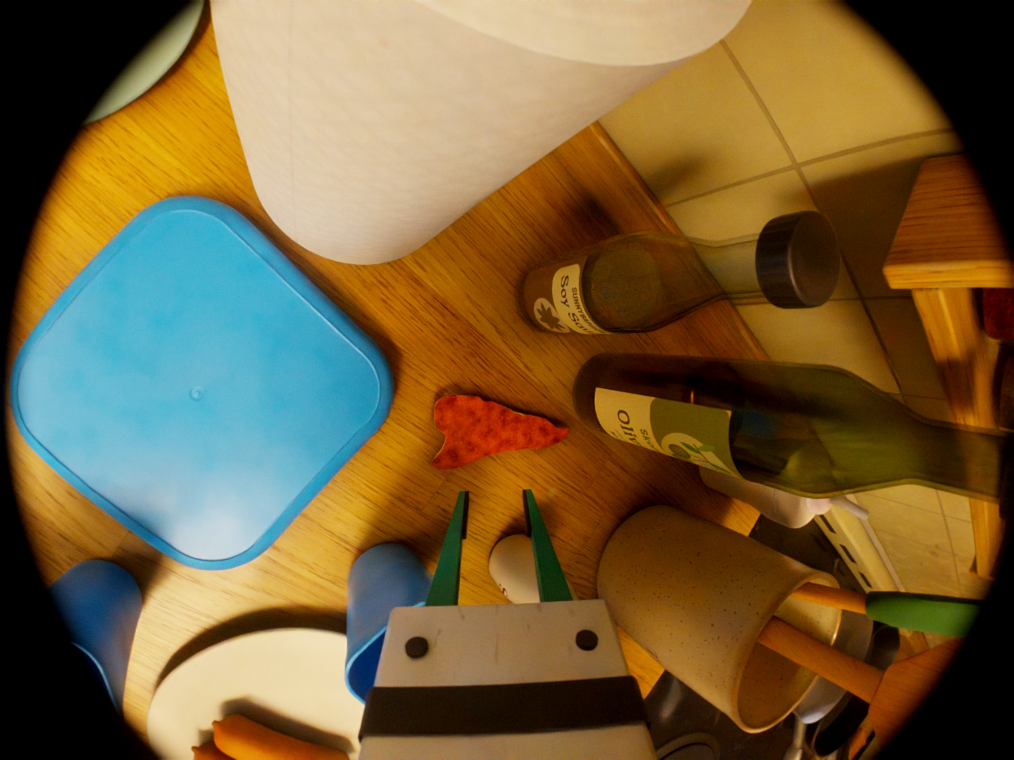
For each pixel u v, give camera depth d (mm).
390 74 74
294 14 65
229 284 219
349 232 190
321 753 268
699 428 231
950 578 469
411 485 300
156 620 237
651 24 72
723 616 268
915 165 170
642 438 282
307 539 274
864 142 179
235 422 227
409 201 143
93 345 193
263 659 260
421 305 289
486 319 309
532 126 93
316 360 242
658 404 258
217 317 218
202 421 220
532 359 329
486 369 314
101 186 202
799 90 180
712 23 78
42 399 183
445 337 298
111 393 199
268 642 255
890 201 194
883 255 221
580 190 330
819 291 151
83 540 216
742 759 561
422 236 211
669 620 298
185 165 220
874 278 237
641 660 422
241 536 234
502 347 317
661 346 383
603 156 287
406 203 145
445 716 95
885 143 173
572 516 362
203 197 213
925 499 381
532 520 206
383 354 265
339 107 89
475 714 95
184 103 214
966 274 126
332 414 249
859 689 185
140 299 201
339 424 251
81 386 192
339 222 177
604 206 331
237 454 230
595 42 68
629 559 349
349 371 251
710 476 408
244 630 262
